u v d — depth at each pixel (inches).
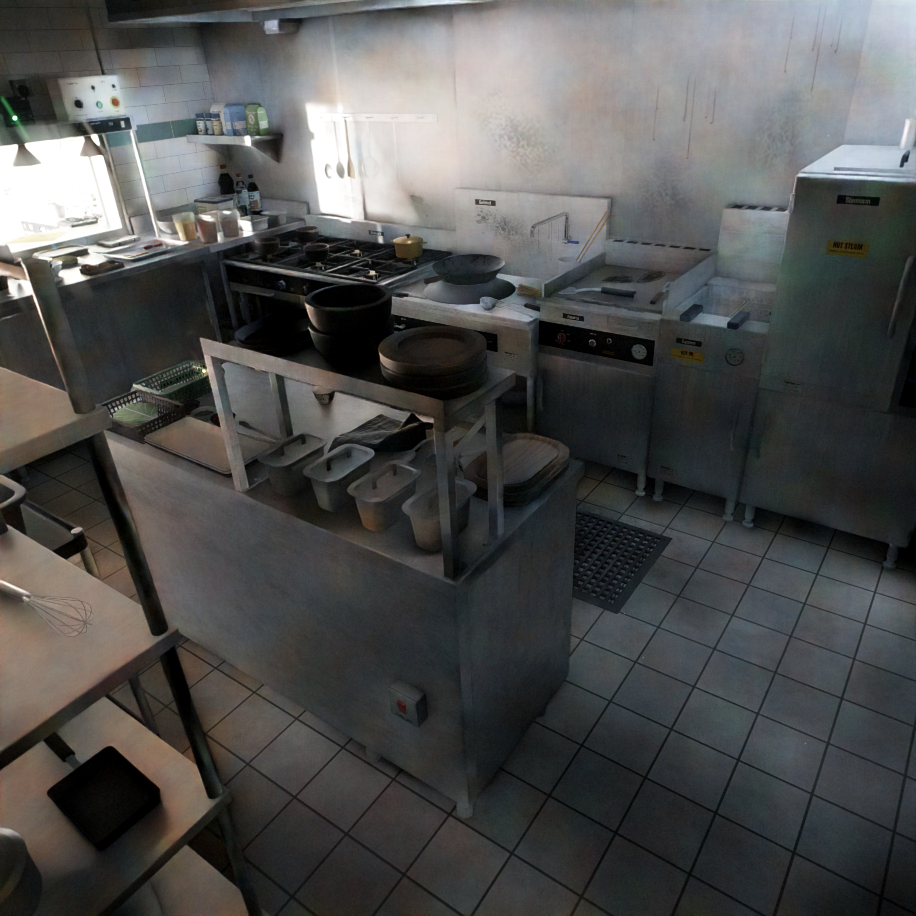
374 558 62.43
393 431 80.49
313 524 65.88
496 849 74.39
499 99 141.37
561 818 77.03
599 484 134.41
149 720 79.22
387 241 170.72
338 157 170.98
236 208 192.76
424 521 59.57
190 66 179.13
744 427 110.99
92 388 150.08
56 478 145.76
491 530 62.61
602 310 115.99
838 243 91.98
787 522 121.35
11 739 39.42
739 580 109.10
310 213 184.15
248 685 95.37
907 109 105.81
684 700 89.92
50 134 144.93
